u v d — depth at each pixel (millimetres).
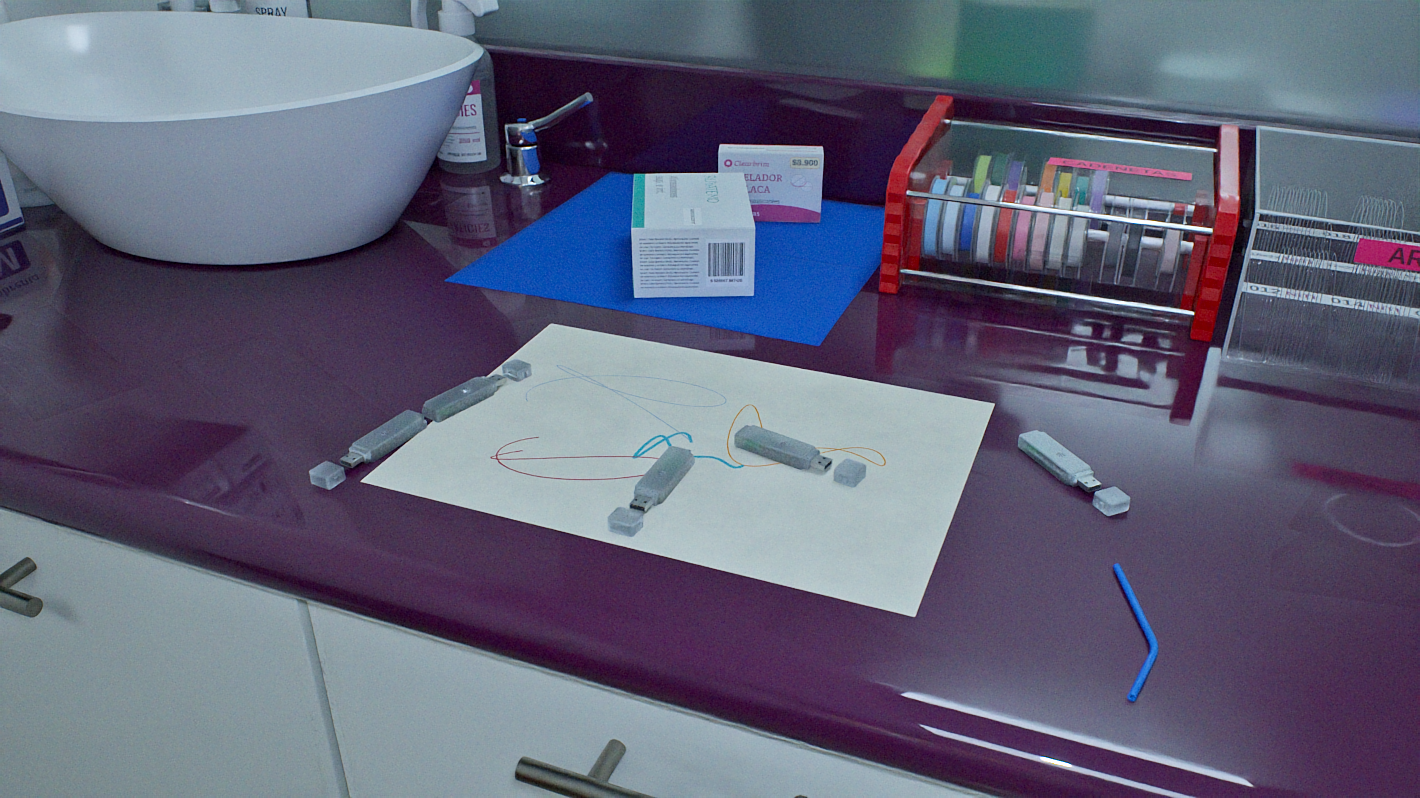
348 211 846
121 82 1014
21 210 977
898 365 732
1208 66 875
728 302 814
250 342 756
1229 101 880
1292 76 856
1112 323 788
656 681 504
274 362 731
